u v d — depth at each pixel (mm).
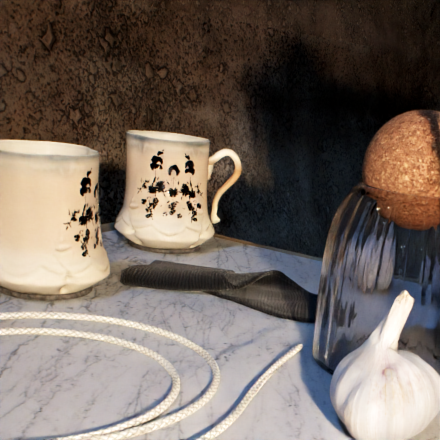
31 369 432
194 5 1706
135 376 439
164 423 383
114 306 546
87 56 1407
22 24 1278
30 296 537
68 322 507
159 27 1615
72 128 1393
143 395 417
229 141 1838
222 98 1808
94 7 1418
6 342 464
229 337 515
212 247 739
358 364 383
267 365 476
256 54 1910
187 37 1691
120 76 1498
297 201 2087
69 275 534
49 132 1349
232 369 464
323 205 2252
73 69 1377
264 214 1935
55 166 513
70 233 529
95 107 1438
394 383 369
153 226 678
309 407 426
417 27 2927
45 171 511
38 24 1305
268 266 698
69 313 510
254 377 456
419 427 381
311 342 524
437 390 387
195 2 1707
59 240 525
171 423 387
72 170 519
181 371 452
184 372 452
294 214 2058
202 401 409
